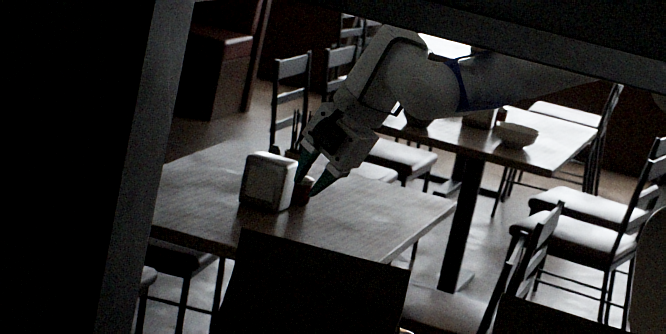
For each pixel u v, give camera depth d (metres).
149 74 1.991
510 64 2.230
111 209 2.003
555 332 1.879
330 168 2.293
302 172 2.323
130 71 1.967
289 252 1.898
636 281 2.024
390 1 1.899
